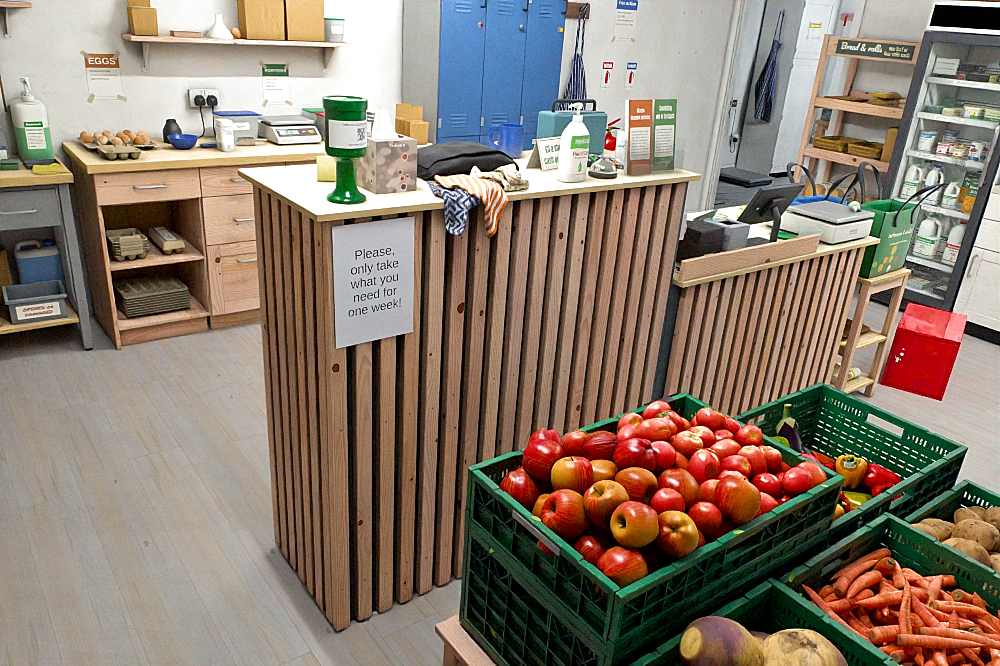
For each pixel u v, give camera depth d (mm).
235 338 3915
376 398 1969
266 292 2107
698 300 2624
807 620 1311
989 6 4219
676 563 1198
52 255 3698
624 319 2443
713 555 1270
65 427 3042
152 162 3448
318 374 1923
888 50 4873
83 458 2856
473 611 1518
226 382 3477
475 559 1454
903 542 1614
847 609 1392
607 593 1145
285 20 4052
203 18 3892
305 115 4388
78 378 3416
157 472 2807
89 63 3664
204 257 3787
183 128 4021
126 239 3581
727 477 1312
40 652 2031
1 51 3446
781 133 8689
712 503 1301
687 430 1596
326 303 1771
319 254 1751
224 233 3785
